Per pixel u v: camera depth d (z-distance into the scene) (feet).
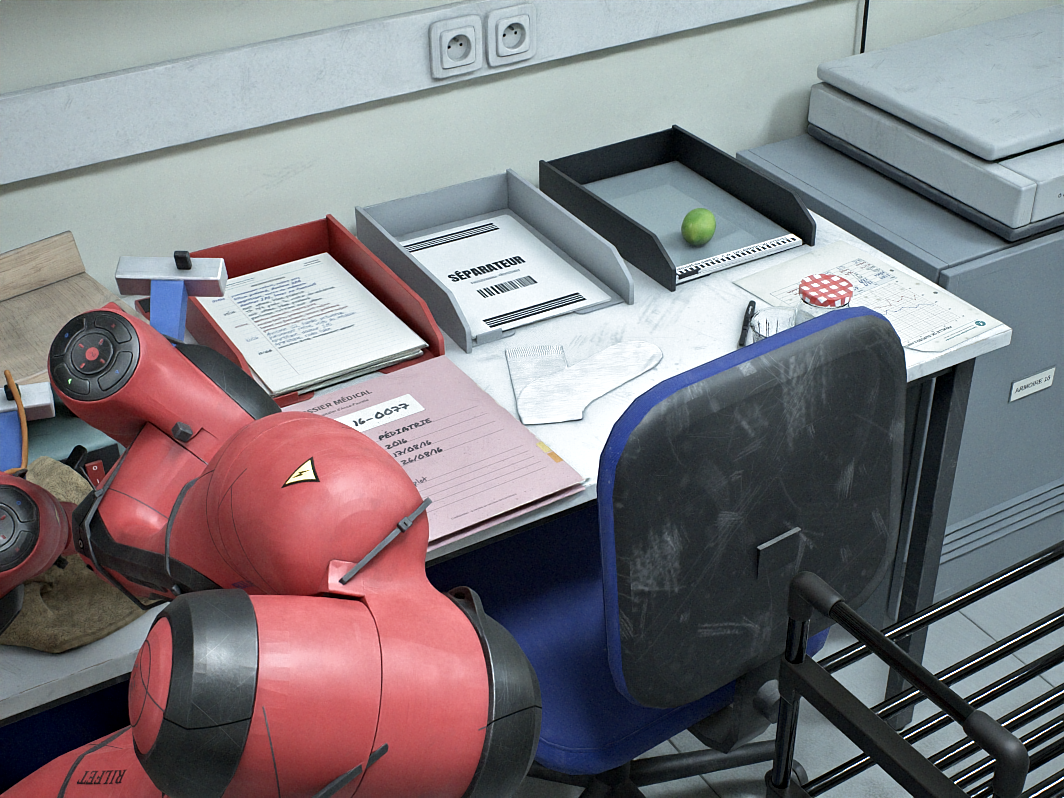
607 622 5.126
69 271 6.138
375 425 5.817
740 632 5.404
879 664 8.209
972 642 8.342
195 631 2.385
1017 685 5.289
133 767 3.113
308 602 2.532
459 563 6.594
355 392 6.016
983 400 7.616
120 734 3.396
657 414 4.798
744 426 5.014
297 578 2.642
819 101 8.100
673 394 4.838
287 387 5.992
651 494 4.868
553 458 5.616
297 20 6.611
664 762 7.106
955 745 4.289
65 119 6.219
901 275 6.845
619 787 6.963
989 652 4.607
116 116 6.325
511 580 6.466
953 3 8.624
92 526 3.548
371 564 2.642
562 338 6.428
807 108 8.431
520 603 6.345
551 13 7.185
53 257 6.096
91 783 3.176
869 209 7.565
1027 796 4.127
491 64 7.116
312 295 6.614
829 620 5.709
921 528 7.065
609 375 6.159
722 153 7.486
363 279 6.781
